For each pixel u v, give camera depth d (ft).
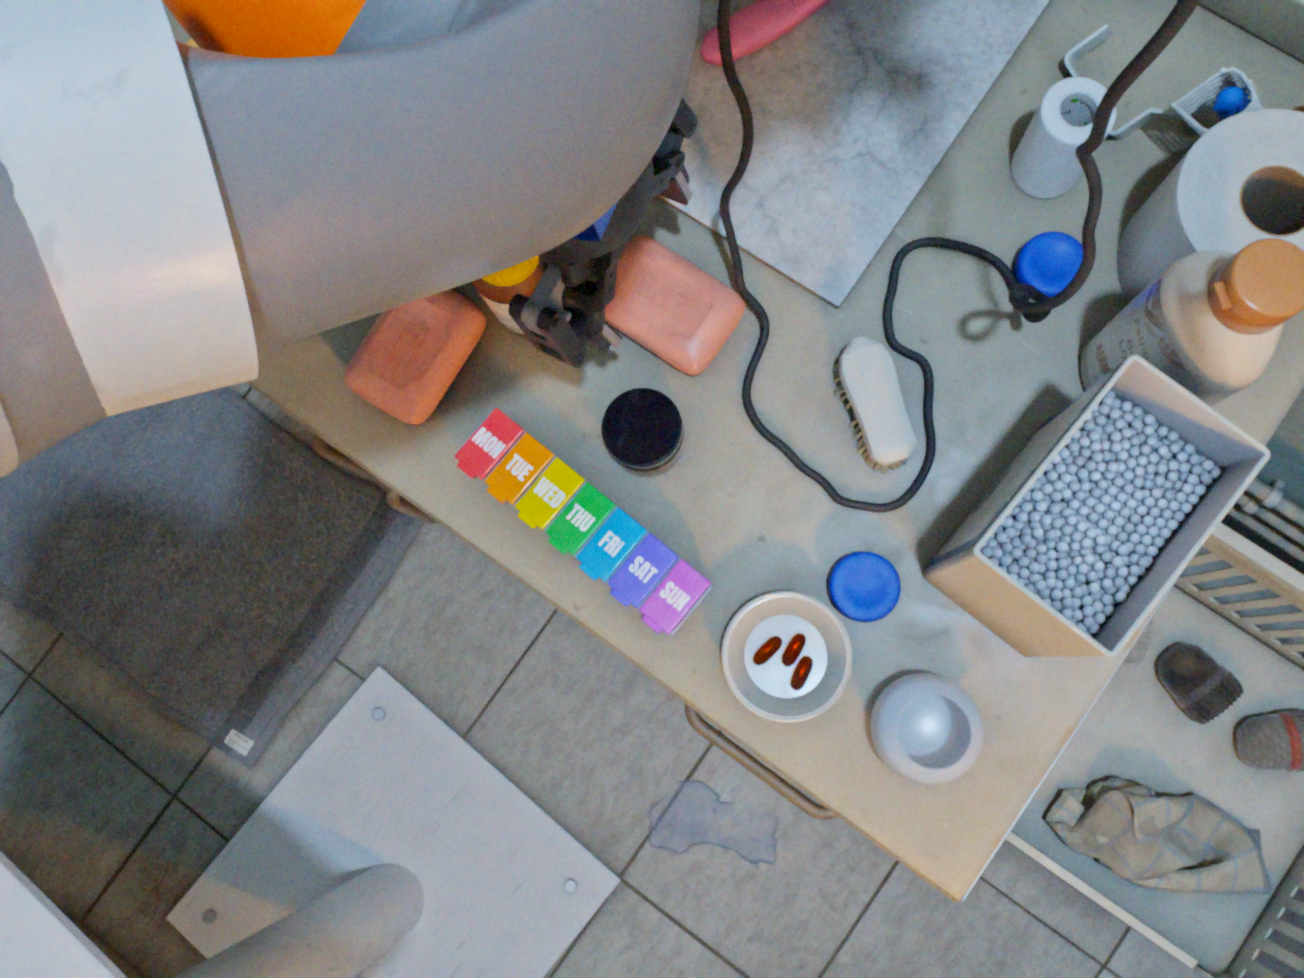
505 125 0.851
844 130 2.296
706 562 2.189
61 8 0.660
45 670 5.235
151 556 5.265
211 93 0.716
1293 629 3.645
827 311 2.258
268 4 0.886
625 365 2.271
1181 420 1.767
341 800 4.984
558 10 0.850
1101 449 1.826
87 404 0.799
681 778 4.928
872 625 2.144
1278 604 3.518
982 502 2.088
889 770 2.097
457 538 5.192
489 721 5.035
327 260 0.819
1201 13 2.305
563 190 0.950
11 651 5.264
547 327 1.655
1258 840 3.850
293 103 0.746
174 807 5.079
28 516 5.344
